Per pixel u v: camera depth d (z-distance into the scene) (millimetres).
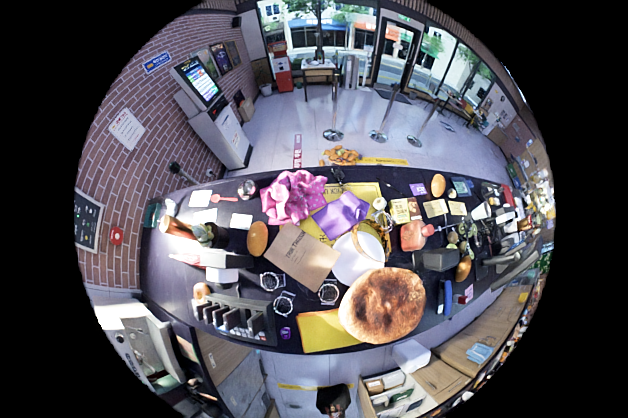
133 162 372
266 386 734
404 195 477
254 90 2246
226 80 1239
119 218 288
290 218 473
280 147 1772
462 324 776
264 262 430
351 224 421
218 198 517
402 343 862
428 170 521
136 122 274
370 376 745
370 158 1637
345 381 767
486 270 316
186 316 346
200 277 413
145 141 437
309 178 496
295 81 2411
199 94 627
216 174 1519
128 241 356
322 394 626
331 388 701
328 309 372
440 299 329
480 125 1638
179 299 372
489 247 354
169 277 406
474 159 1671
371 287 305
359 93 2327
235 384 371
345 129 1844
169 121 625
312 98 2252
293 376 824
